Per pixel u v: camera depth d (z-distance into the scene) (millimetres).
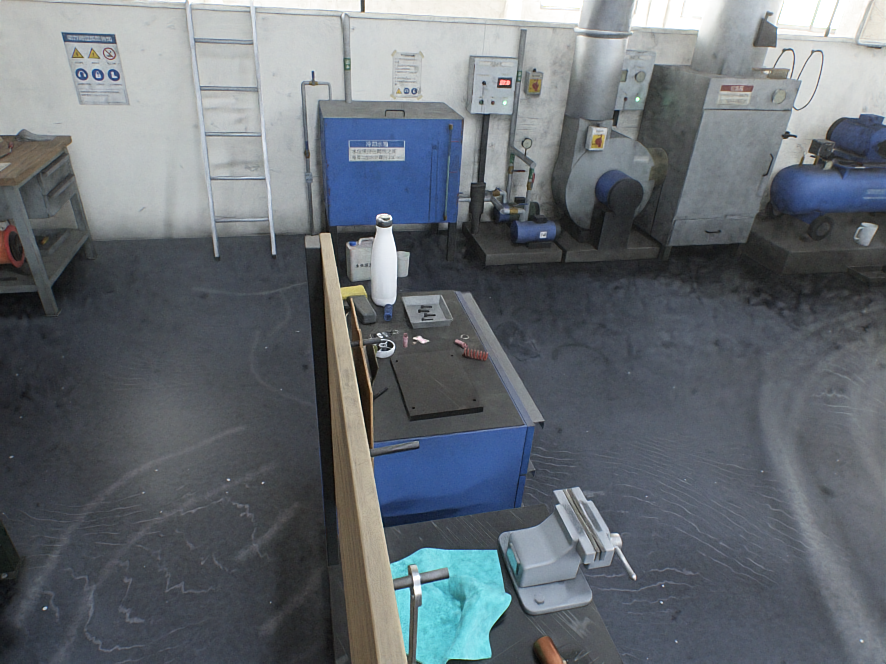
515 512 1183
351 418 452
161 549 2014
